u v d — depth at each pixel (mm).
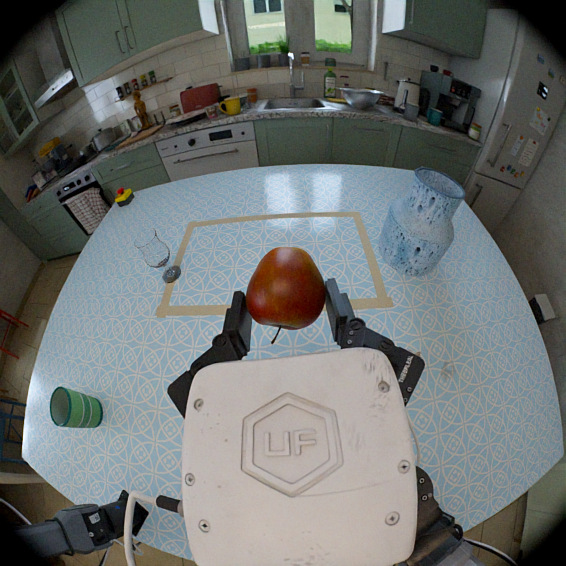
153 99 1035
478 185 930
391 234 450
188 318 464
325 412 73
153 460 289
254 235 596
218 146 985
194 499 51
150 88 951
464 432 273
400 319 429
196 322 458
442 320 415
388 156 993
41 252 1578
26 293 1472
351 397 76
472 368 343
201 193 758
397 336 408
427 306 439
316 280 143
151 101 1045
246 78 1012
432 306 437
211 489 54
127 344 432
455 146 839
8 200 853
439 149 887
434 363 366
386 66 839
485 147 740
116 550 364
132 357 414
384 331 418
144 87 894
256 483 55
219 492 53
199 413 79
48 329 460
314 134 937
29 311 1383
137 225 693
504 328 376
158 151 958
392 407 70
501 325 382
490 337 372
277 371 91
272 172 803
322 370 88
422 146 900
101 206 1141
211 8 495
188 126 851
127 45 478
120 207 805
